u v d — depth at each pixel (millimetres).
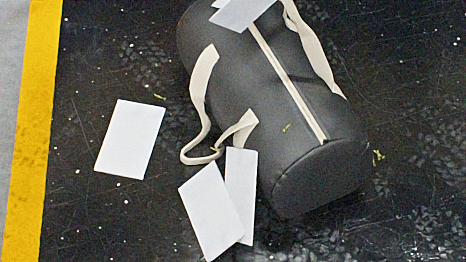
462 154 2582
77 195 2524
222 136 2457
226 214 2433
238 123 2410
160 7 2818
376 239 2463
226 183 2454
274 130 2350
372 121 2631
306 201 2422
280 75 2397
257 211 2501
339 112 2374
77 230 2476
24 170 2560
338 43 2756
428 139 2604
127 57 2734
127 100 2665
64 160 2574
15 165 2567
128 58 2732
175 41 2760
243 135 2403
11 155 2582
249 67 2422
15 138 2607
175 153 2584
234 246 2454
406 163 2569
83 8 2817
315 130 2326
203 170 2501
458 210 2502
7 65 2721
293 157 2317
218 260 2436
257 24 2476
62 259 2437
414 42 2757
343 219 2490
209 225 2452
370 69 2713
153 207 2507
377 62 2725
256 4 2249
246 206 2393
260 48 2435
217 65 2469
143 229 2477
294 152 2318
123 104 2653
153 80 2696
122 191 2530
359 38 2764
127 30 2779
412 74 2705
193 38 2526
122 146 2589
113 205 2510
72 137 2608
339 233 2471
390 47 2749
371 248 2451
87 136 2610
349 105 2440
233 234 2408
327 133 2323
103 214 2498
